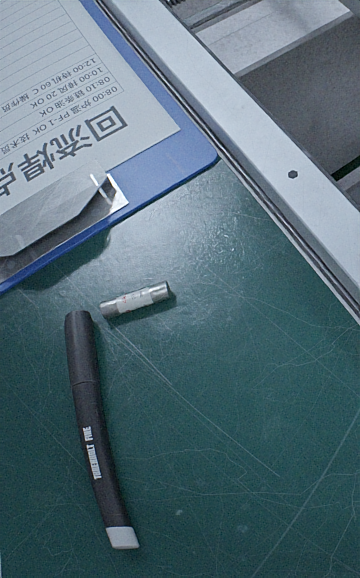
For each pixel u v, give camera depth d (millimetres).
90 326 305
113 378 298
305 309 319
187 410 288
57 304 323
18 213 350
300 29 694
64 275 334
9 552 237
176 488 265
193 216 356
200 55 408
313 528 254
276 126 368
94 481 251
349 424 283
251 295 325
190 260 338
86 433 266
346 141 1252
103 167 375
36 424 280
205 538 250
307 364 301
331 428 282
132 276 333
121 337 311
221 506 260
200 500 262
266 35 689
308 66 995
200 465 272
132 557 238
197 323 315
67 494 257
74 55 440
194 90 388
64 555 235
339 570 241
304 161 350
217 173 375
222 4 555
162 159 379
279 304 321
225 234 348
